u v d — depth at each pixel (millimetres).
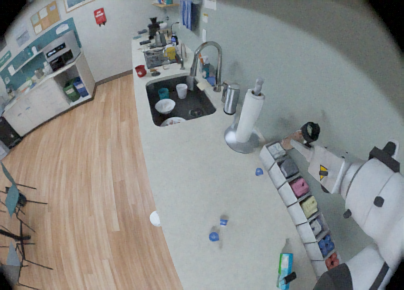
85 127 2057
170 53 1226
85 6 1305
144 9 1849
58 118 2235
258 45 589
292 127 593
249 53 677
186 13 1009
